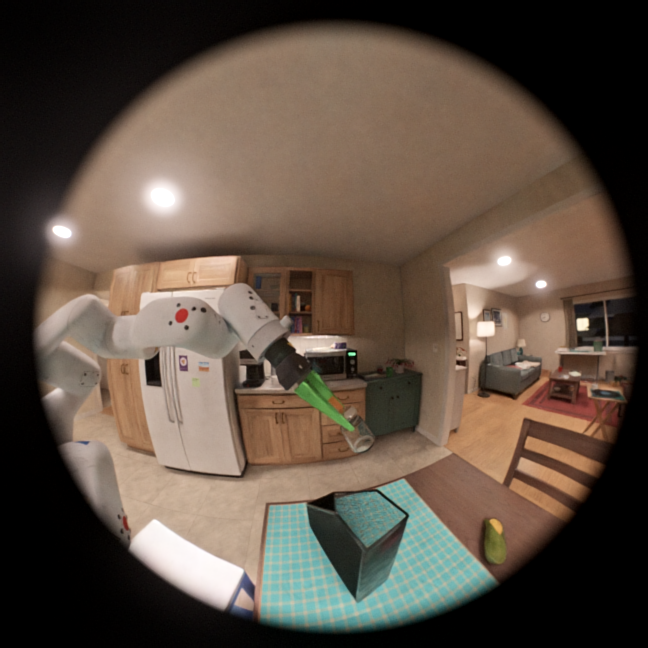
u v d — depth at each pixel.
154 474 0.758
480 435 1.462
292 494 1.000
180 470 0.925
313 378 0.282
